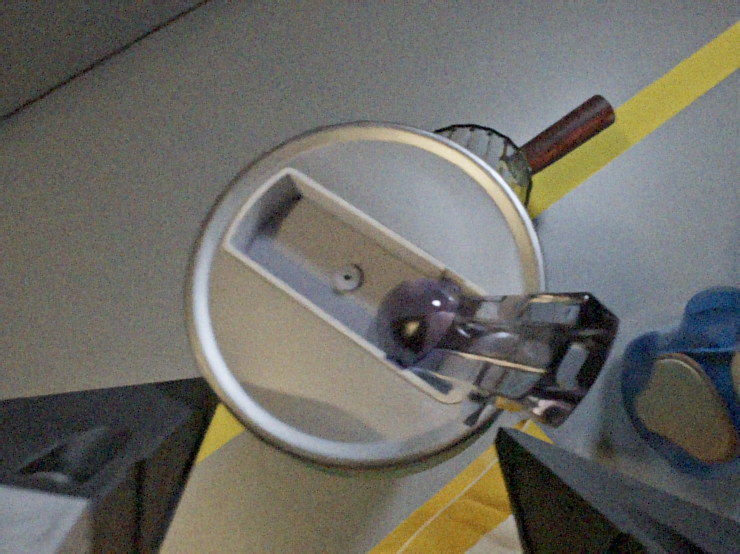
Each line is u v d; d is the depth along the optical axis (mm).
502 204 91
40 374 267
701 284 265
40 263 288
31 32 290
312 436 80
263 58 326
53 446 61
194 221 292
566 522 82
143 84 324
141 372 265
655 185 285
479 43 321
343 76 318
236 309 88
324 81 318
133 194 299
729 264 268
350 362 84
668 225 277
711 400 182
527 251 87
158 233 290
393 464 77
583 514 78
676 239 274
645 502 82
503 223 90
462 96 309
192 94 320
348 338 89
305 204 103
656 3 325
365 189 94
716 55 310
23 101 321
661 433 215
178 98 319
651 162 289
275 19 336
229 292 89
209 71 325
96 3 300
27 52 298
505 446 112
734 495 233
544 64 314
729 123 295
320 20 334
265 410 82
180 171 302
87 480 57
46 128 318
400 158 95
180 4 335
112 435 70
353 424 81
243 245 98
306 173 95
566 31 321
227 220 93
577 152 293
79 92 325
